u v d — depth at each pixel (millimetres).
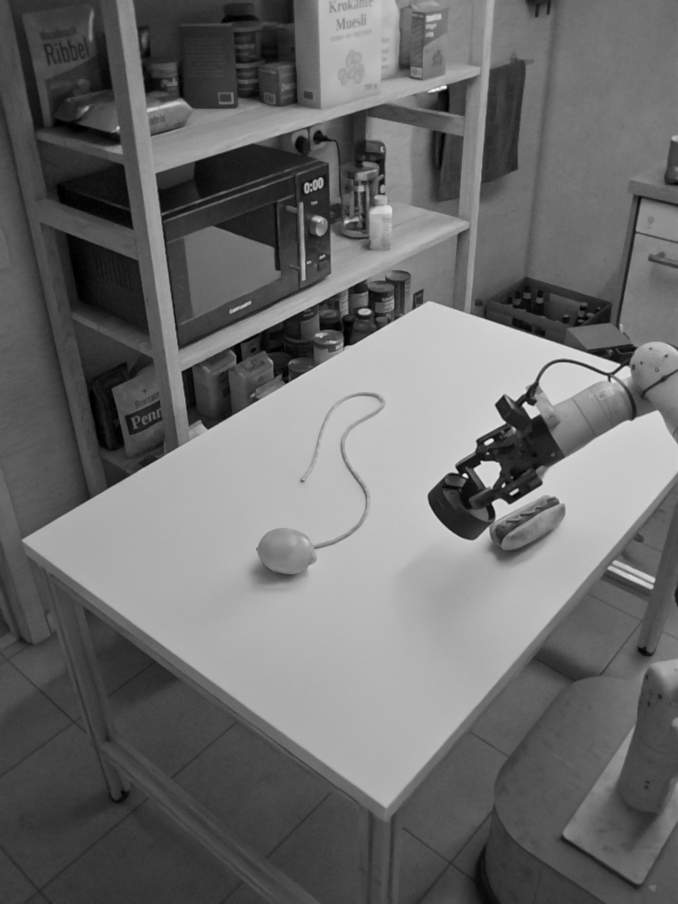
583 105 3174
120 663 2230
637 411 1229
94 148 1589
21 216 1806
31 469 2075
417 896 1719
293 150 2283
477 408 1803
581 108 3184
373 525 1498
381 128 2591
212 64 1754
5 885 1743
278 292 1920
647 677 1402
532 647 1289
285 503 1551
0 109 1683
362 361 1972
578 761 1628
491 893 1658
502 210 3323
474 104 2185
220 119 1732
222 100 1795
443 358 1979
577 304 3575
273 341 2443
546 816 1535
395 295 2455
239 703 1196
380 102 1888
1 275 1822
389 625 1306
